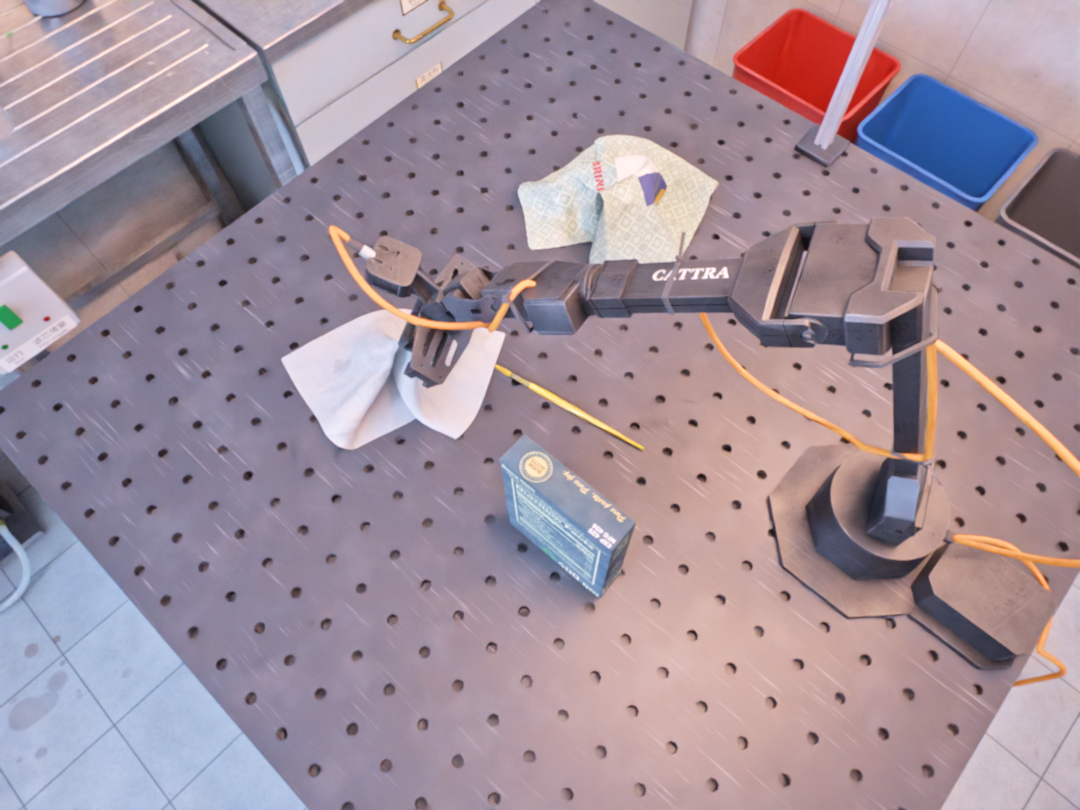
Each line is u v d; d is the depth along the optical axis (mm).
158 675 1533
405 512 866
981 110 1644
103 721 1494
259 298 1005
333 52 1239
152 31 1146
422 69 1413
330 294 1007
